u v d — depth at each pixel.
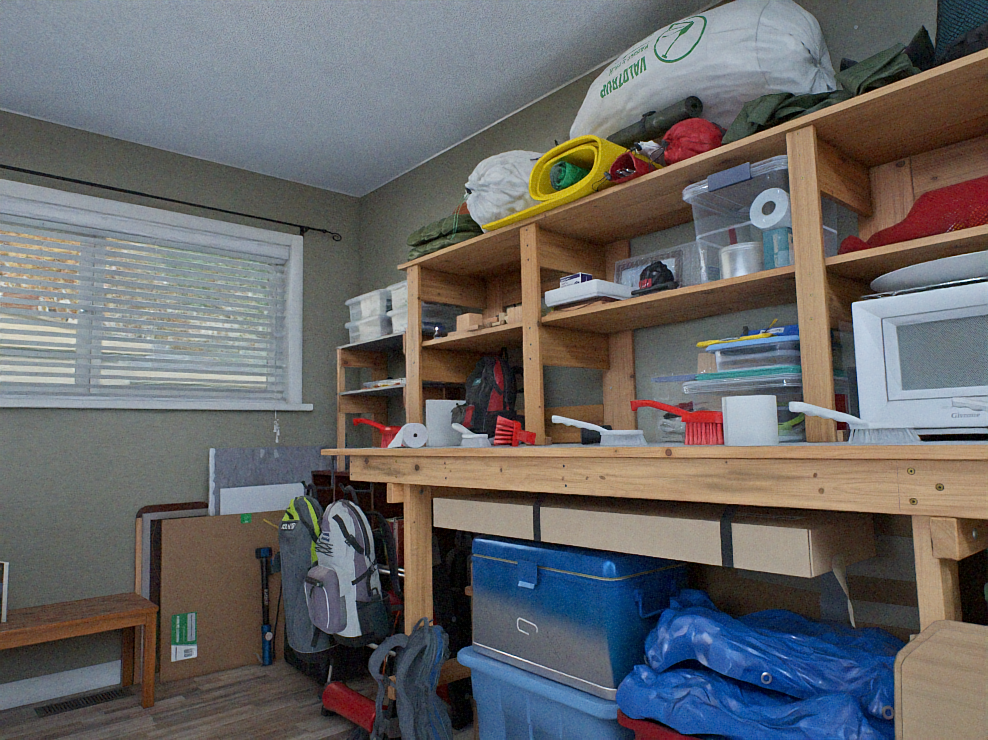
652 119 2.004
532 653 1.805
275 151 3.348
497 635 1.916
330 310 3.797
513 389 2.591
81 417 2.959
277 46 2.463
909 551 1.506
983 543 1.128
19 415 2.814
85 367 3.031
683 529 1.458
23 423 2.821
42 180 2.942
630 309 2.048
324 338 3.757
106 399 3.043
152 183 3.237
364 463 2.368
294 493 3.533
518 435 2.023
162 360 3.230
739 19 1.789
